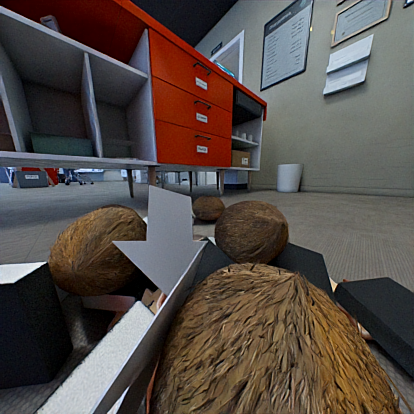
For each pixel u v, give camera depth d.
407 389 0.116
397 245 0.355
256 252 0.174
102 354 0.065
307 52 1.472
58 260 0.124
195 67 0.848
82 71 0.658
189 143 0.899
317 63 1.429
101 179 6.779
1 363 0.111
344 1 1.246
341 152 1.396
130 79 0.720
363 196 1.210
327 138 1.455
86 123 0.830
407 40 1.055
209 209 0.512
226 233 0.197
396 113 1.135
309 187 1.617
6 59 0.531
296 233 0.434
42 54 0.571
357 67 1.243
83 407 0.053
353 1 1.210
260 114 1.395
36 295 0.112
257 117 1.420
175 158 0.849
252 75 1.911
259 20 1.754
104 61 0.607
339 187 1.435
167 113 0.777
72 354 0.140
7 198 1.242
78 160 0.580
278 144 1.800
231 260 0.194
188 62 0.814
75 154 0.647
